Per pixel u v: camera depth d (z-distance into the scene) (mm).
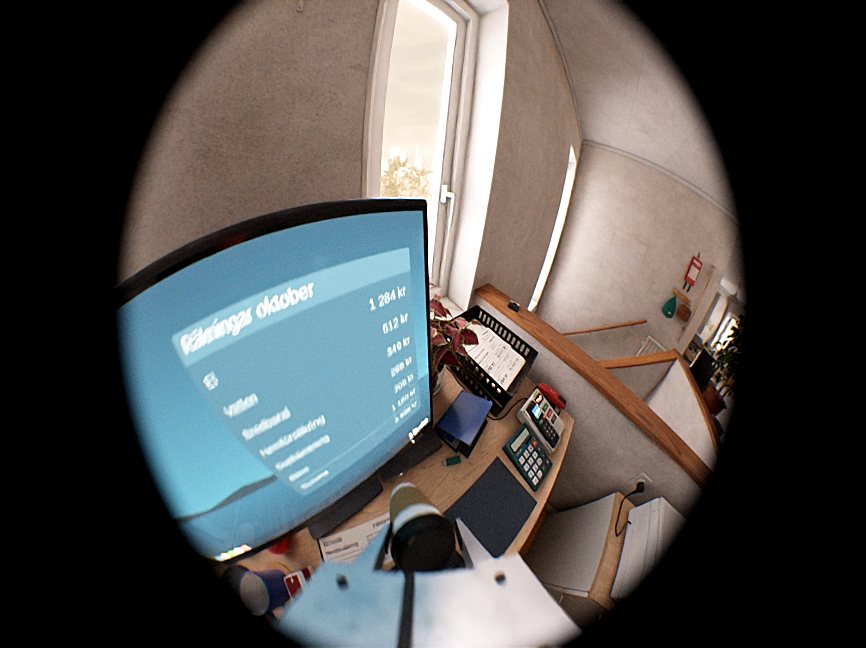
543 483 306
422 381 278
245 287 80
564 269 2110
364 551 57
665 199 638
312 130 196
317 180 247
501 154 531
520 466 342
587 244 1730
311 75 138
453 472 356
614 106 517
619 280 1422
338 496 184
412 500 124
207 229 126
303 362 127
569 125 882
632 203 1047
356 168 285
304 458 135
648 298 1080
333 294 139
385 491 301
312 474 145
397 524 95
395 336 208
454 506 285
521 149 595
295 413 125
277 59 83
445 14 242
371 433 214
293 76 120
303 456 134
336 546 168
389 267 178
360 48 154
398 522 97
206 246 50
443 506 286
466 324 449
